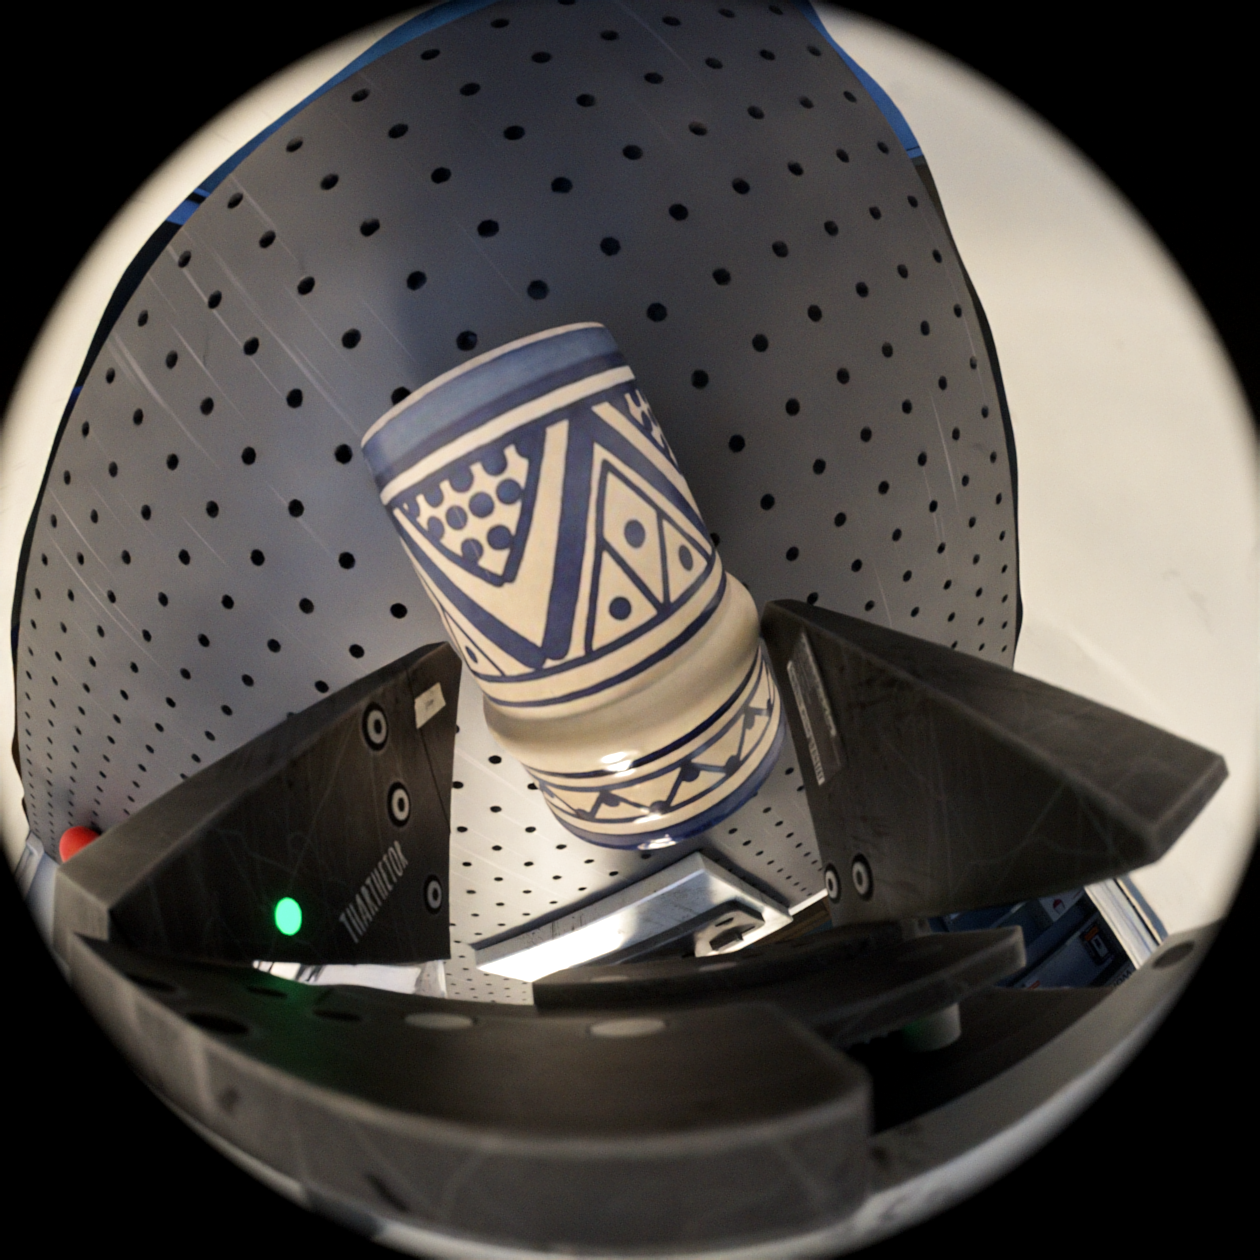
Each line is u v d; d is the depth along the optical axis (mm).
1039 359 117
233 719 149
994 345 977
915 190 95
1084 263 62
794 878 341
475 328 107
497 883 245
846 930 59
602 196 92
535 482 73
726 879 279
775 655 104
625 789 100
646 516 84
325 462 115
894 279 117
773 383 134
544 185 87
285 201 65
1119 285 54
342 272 86
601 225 97
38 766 117
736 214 100
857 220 104
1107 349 80
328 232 77
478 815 208
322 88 302
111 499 89
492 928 279
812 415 142
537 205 90
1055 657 217
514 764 195
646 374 125
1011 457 1218
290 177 61
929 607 206
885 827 55
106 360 63
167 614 119
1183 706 106
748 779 108
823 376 135
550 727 95
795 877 340
